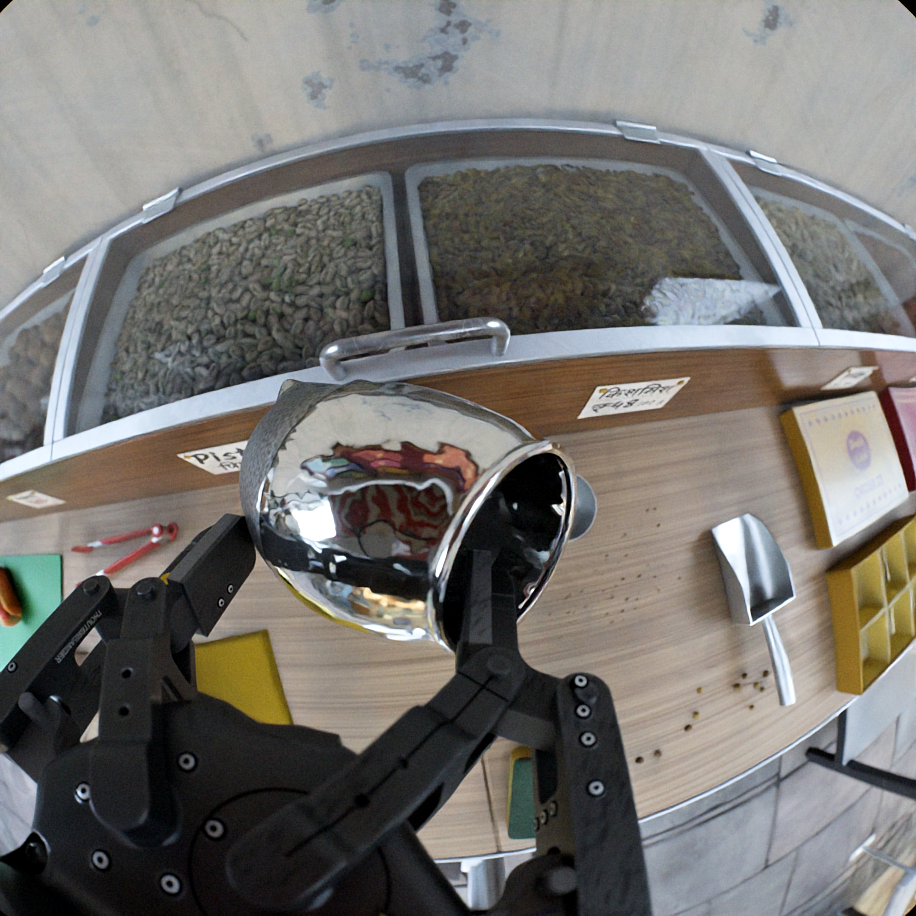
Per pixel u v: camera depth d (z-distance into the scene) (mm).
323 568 89
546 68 257
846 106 179
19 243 239
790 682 244
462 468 90
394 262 279
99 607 66
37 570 341
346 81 252
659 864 738
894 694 628
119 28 94
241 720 55
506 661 73
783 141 285
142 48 129
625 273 283
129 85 159
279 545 94
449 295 282
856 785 670
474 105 303
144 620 67
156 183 288
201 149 274
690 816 800
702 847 739
